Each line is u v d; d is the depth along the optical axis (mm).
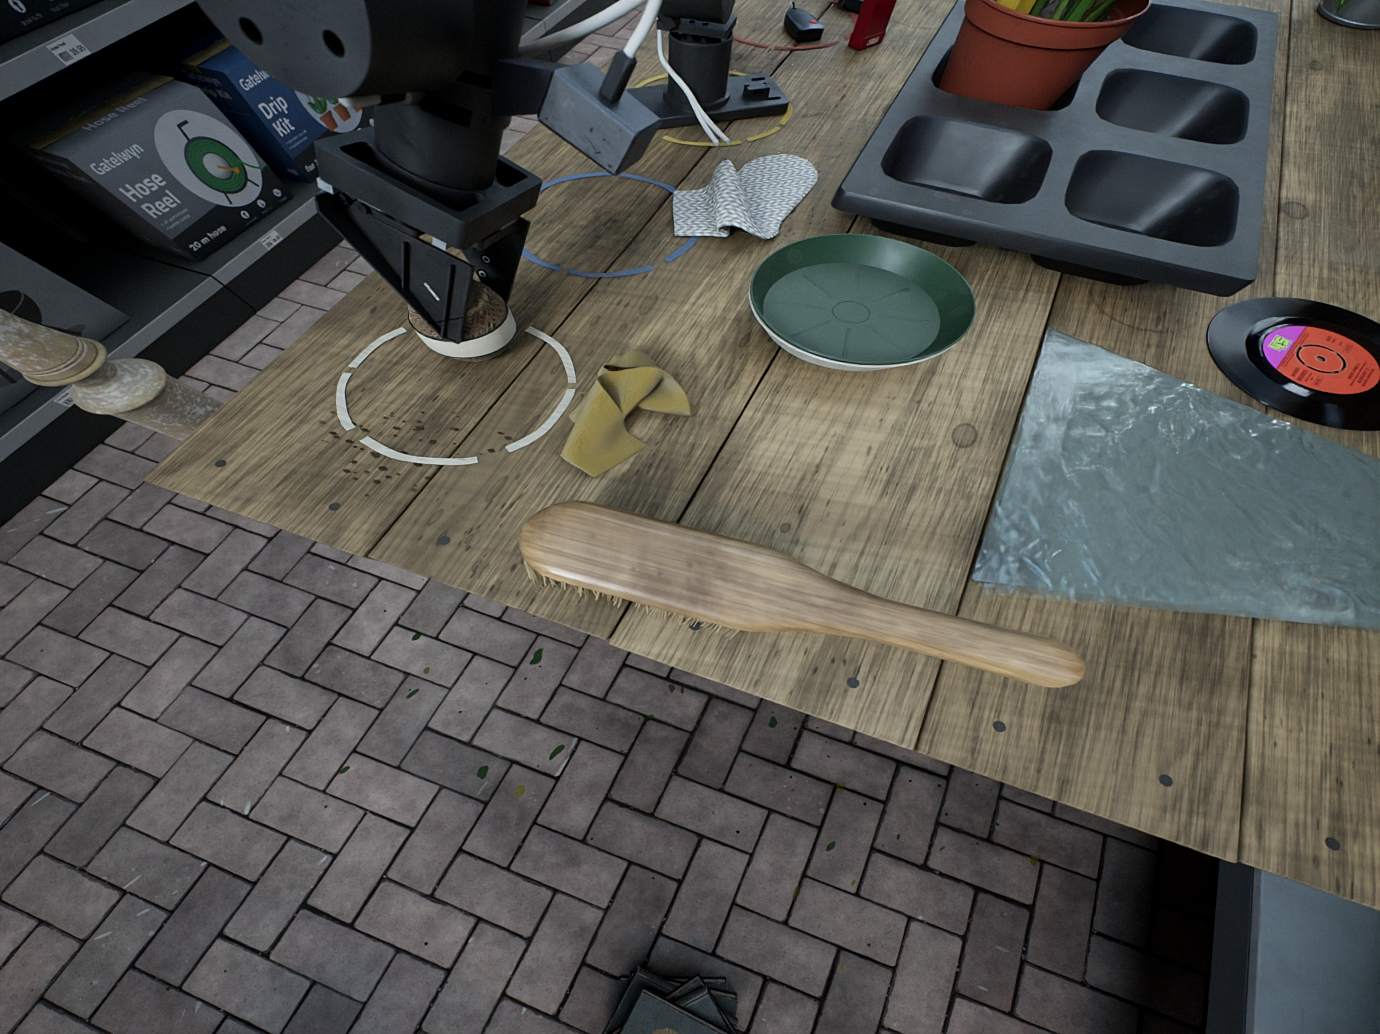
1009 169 419
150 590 1066
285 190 1341
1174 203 405
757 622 228
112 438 1218
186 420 899
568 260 406
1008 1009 806
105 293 1217
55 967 811
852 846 894
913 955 833
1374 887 240
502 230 278
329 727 962
